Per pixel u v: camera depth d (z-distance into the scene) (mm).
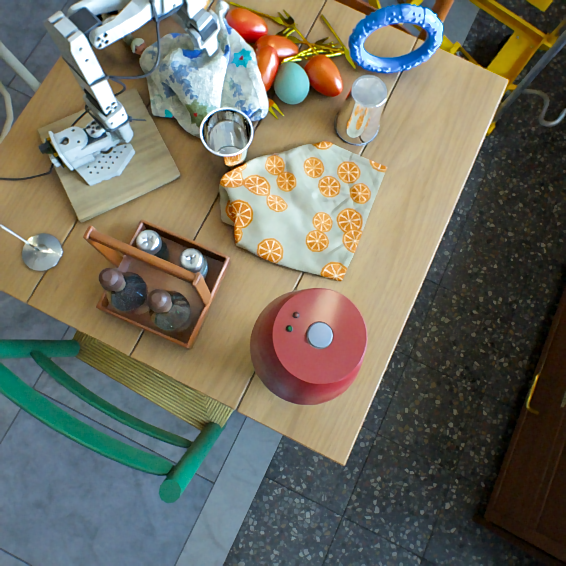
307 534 1409
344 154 841
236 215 780
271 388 468
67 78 850
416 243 813
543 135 1726
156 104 829
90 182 786
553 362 1383
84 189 793
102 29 576
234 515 1411
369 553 1406
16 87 1673
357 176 833
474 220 1644
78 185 794
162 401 1027
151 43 872
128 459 654
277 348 393
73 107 838
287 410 745
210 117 743
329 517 1422
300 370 390
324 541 1407
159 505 1408
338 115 831
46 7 1746
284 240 787
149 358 753
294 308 400
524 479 1260
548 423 1273
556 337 1428
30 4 1745
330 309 401
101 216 798
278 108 851
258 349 448
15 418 1442
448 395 1514
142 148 814
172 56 775
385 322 782
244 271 789
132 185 799
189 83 774
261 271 791
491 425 1500
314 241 793
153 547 1384
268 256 781
